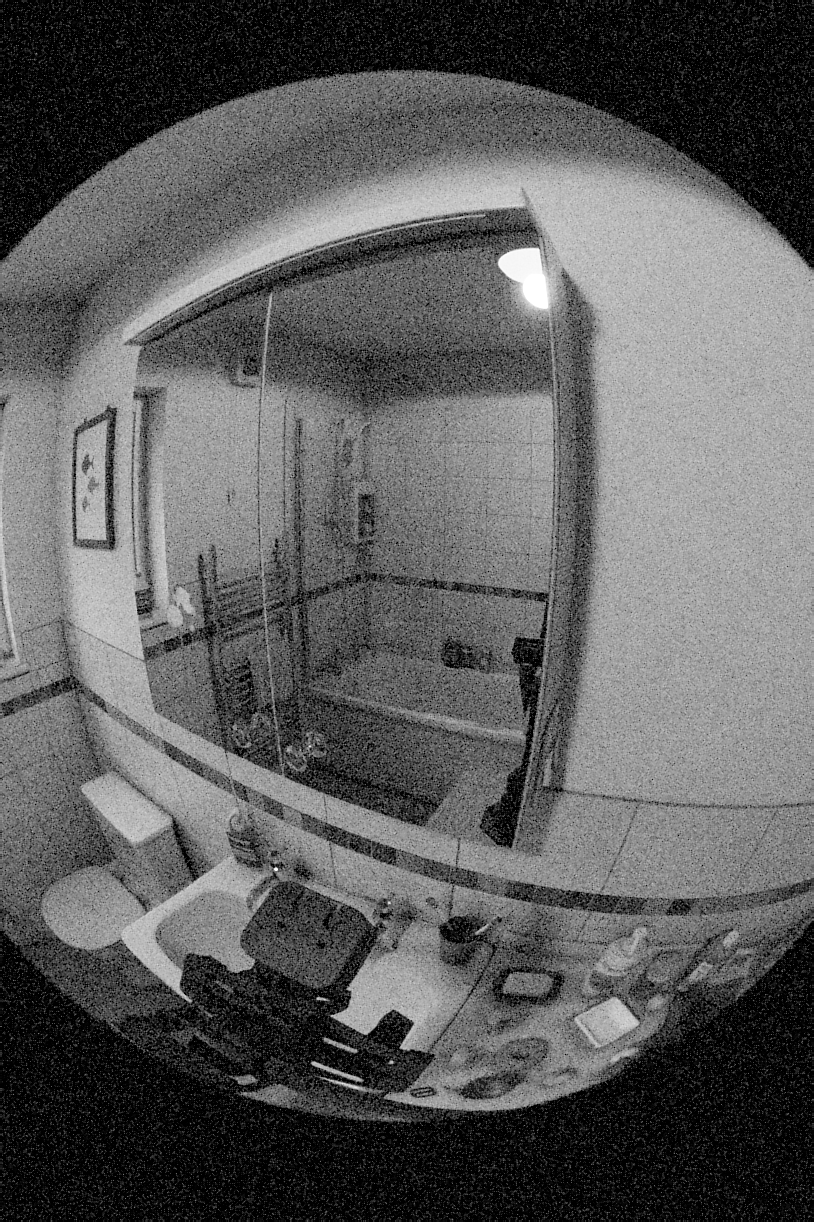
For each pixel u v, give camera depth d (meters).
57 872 1.056
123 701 1.075
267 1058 0.085
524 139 0.350
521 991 0.503
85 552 1.048
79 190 0.252
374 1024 0.548
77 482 1.003
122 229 0.630
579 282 0.418
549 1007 0.469
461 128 0.381
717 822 0.453
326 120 0.401
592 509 0.485
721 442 0.392
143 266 0.768
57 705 1.215
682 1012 0.297
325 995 0.142
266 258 0.380
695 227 0.300
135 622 0.957
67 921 0.730
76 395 0.988
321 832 0.792
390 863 0.730
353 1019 0.561
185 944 0.650
